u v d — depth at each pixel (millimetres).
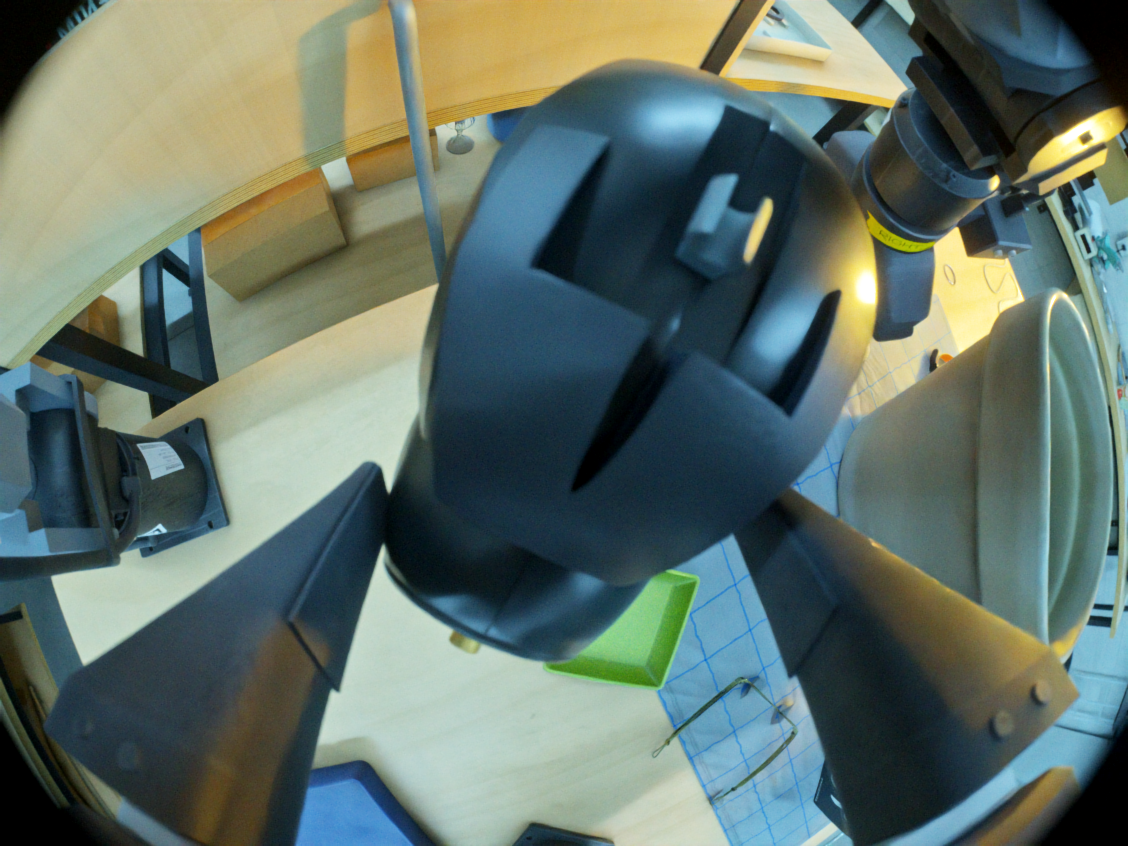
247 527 249
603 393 56
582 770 265
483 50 267
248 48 162
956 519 179
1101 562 143
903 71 1418
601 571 77
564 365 56
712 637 296
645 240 56
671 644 272
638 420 62
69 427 116
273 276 775
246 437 257
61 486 105
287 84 211
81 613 196
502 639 80
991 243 155
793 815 285
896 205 154
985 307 433
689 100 59
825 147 239
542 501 66
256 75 187
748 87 412
